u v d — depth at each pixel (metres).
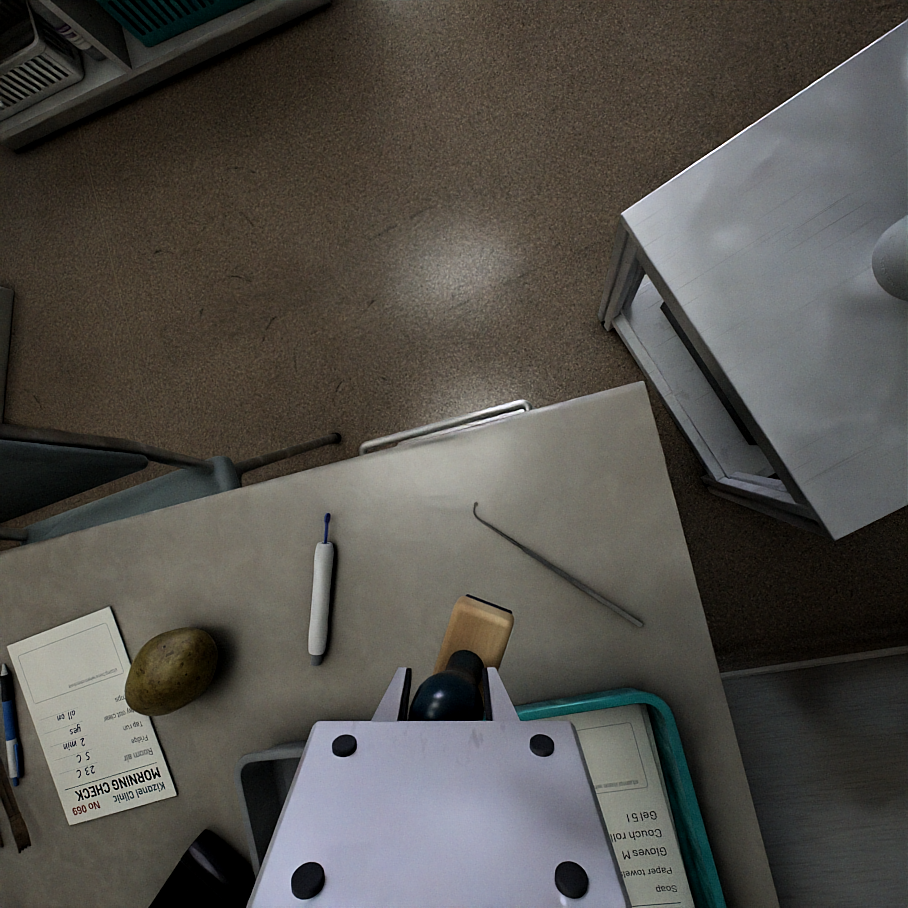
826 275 0.579
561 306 1.174
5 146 1.463
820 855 0.616
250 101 1.307
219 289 1.346
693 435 0.998
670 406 1.004
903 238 0.516
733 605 1.127
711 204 0.600
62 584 0.577
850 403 0.579
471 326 1.217
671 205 0.608
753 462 0.968
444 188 1.217
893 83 0.559
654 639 0.452
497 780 0.122
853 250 0.573
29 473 0.592
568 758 0.129
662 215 0.611
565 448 0.460
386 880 0.099
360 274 1.267
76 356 1.445
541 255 1.178
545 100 1.162
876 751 0.759
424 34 1.211
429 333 1.238
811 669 1.015
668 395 1.004
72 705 0.578
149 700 0.478
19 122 1.309
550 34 1.154
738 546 1.120
